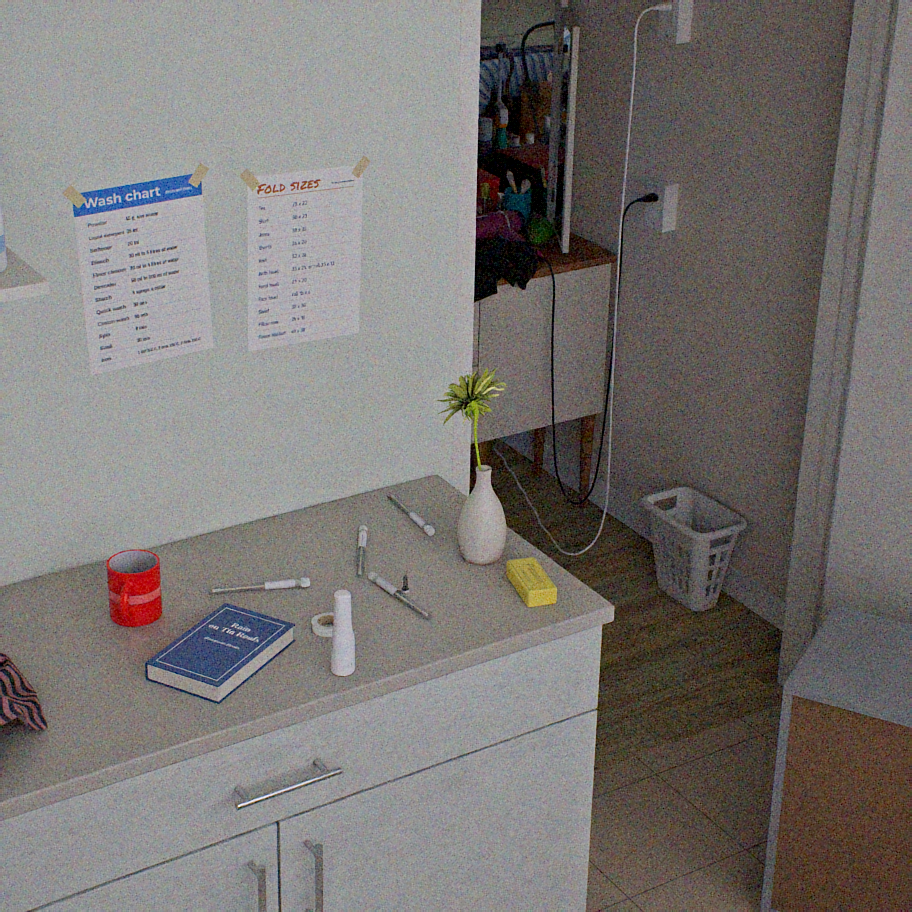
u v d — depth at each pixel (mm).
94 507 2989
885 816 3380
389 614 2890
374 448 3254
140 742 2564
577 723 3007
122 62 2728
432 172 3098
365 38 2932
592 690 2997
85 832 2545
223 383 3032
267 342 3047
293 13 2848
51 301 2811
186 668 2681
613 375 4726
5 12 2609
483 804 2958
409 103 3022
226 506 3129
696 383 4667
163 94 2782
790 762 3427
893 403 3768
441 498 3257
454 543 3107
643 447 4929
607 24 4665
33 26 2637
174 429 3015
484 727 2893
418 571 3016
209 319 2971
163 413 2992
